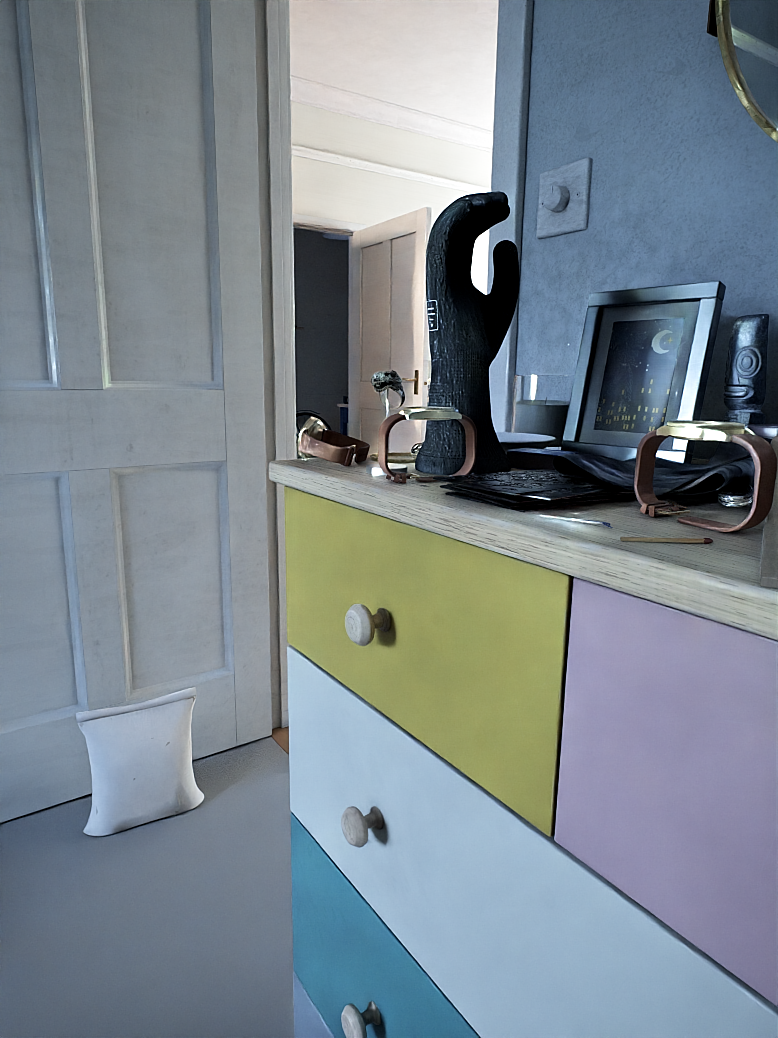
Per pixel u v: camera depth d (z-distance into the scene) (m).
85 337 1.496
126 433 1.583
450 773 0.507
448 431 0.602
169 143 1.538
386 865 0.603
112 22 1.431
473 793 0.487
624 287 0.841
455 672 0.489
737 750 0.315
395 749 0.570
